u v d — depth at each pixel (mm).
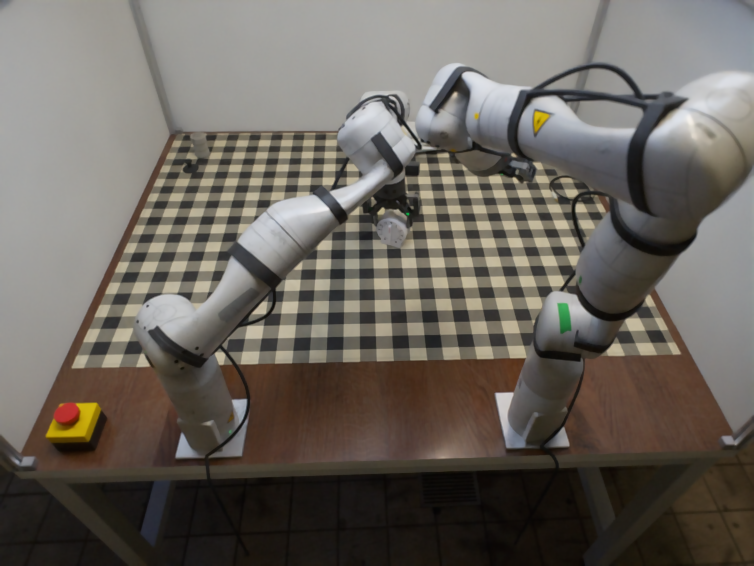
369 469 1013
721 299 1044
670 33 1201
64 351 1107
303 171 1601
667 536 1669
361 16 1512
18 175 969
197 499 1724
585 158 467
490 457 975
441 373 1100
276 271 770
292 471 1005
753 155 393
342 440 991
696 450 990
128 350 1125
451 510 1714
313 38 1550
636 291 587
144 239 1373
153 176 1570
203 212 1455
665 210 429
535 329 860
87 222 1207
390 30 1543
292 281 1277
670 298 1219
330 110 1716
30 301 997
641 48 1326
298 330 1172
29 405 989
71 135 1147
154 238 1376
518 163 856
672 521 1701
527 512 1713
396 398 1056
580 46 1599
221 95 1664
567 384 855
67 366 1095
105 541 1230
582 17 1538
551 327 778
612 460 1005
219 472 974
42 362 1031
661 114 400
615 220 553
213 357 862
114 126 1347
